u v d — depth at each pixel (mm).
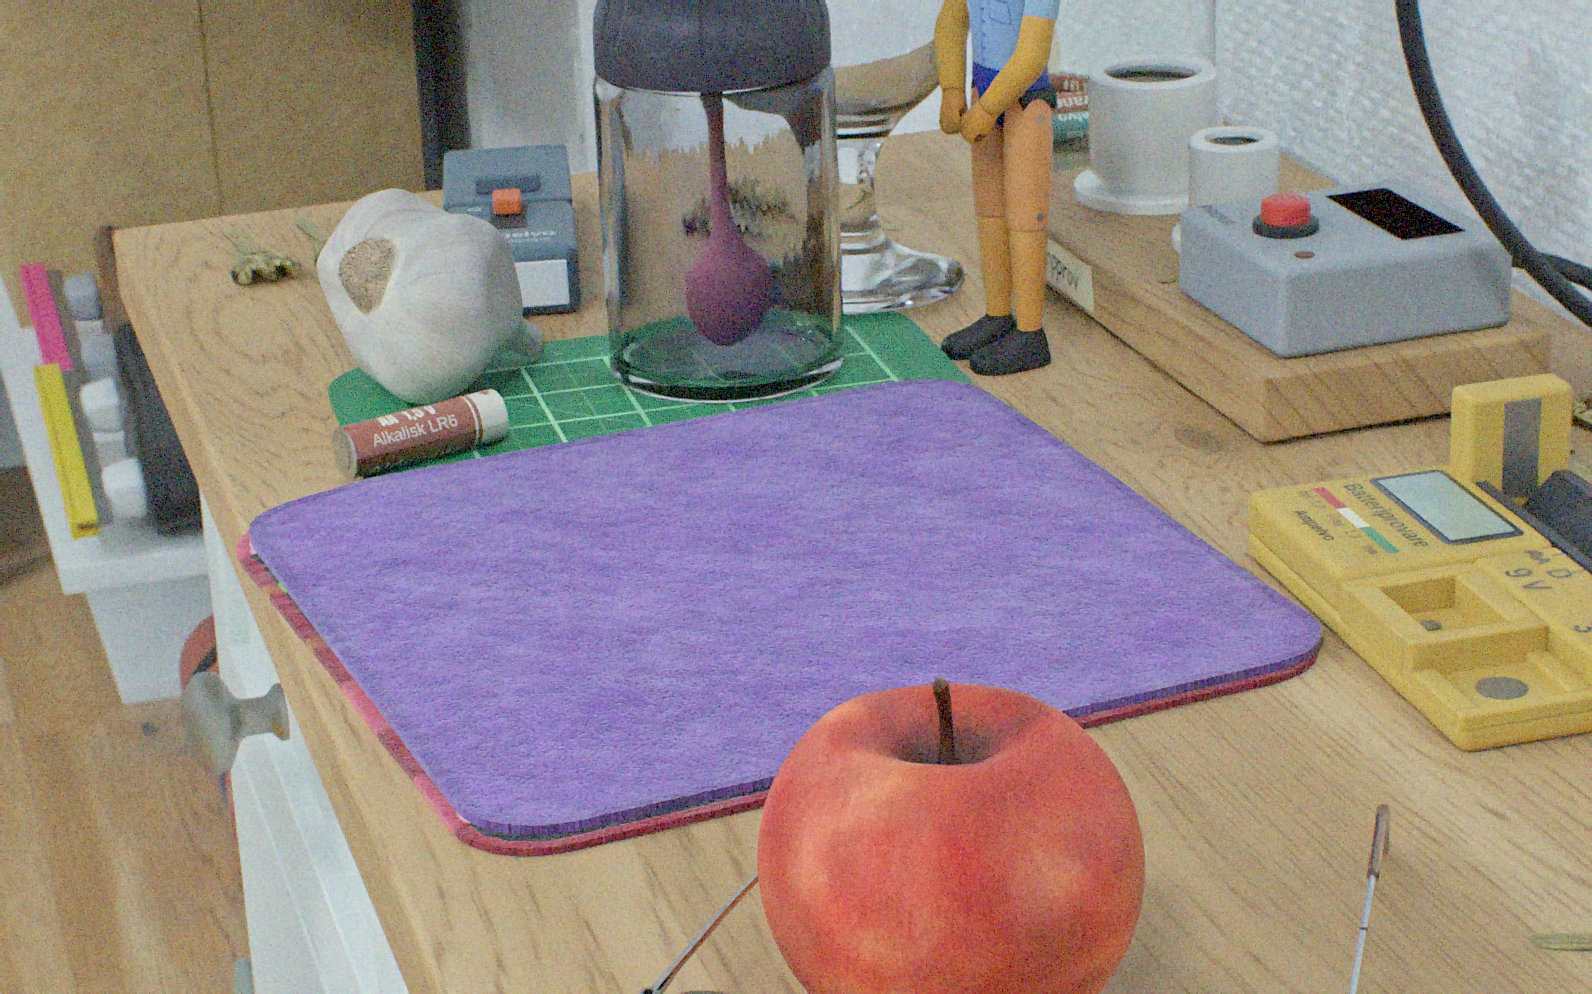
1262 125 1247
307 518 890
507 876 706
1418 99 861
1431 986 648
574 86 2354
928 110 1617
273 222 1165
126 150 2645
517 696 774
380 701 780
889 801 606
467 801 730
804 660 786
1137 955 664
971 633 797
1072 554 840
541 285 1050
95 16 2603
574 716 764
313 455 948
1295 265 915
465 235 959
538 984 663
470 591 834
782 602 819
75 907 2528
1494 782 728
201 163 2669
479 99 2626
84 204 2648
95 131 2632
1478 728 739
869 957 606
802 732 756
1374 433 930
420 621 818
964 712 639
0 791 2719
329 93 2681
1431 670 760
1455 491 837
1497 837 704
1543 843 701
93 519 2167
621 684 778
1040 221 974
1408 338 932
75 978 2427
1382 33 1142
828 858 610
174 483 2190
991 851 602
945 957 602
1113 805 621
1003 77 949
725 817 727
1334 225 948
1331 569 799
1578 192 1030
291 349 1036
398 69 2690
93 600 3035
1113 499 874
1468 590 788
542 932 683
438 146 2897
